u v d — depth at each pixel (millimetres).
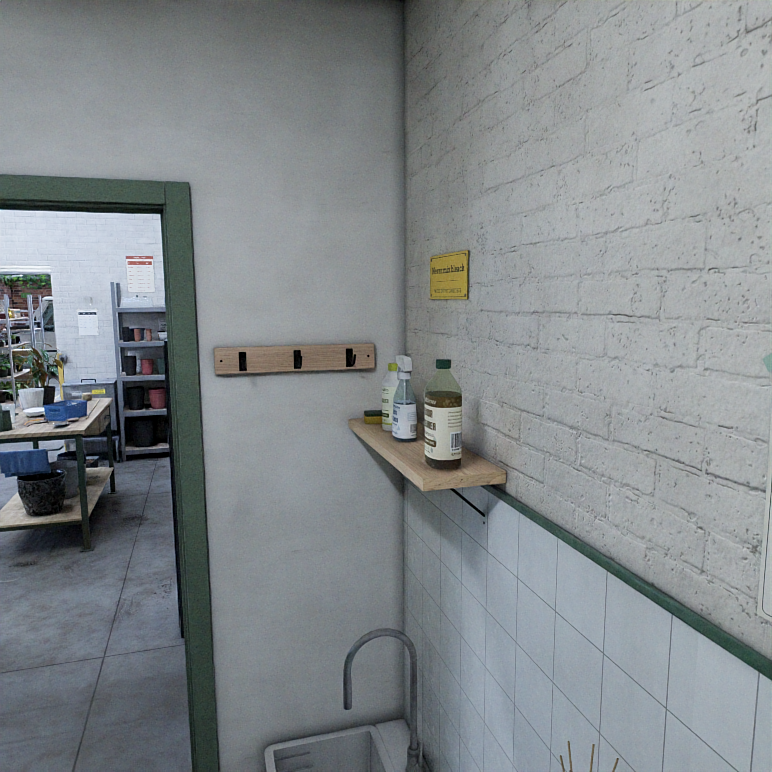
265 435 1951
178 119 1759
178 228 1783
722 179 781
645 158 912
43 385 5523
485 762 1552
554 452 1190
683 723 881
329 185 1902
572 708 1157
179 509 1954
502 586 1414
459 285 1572
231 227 1839
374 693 2183
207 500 1928
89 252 7047
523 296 1276
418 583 1994
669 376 886
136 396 6976
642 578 963
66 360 7101
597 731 1083
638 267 938
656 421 916
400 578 2151
